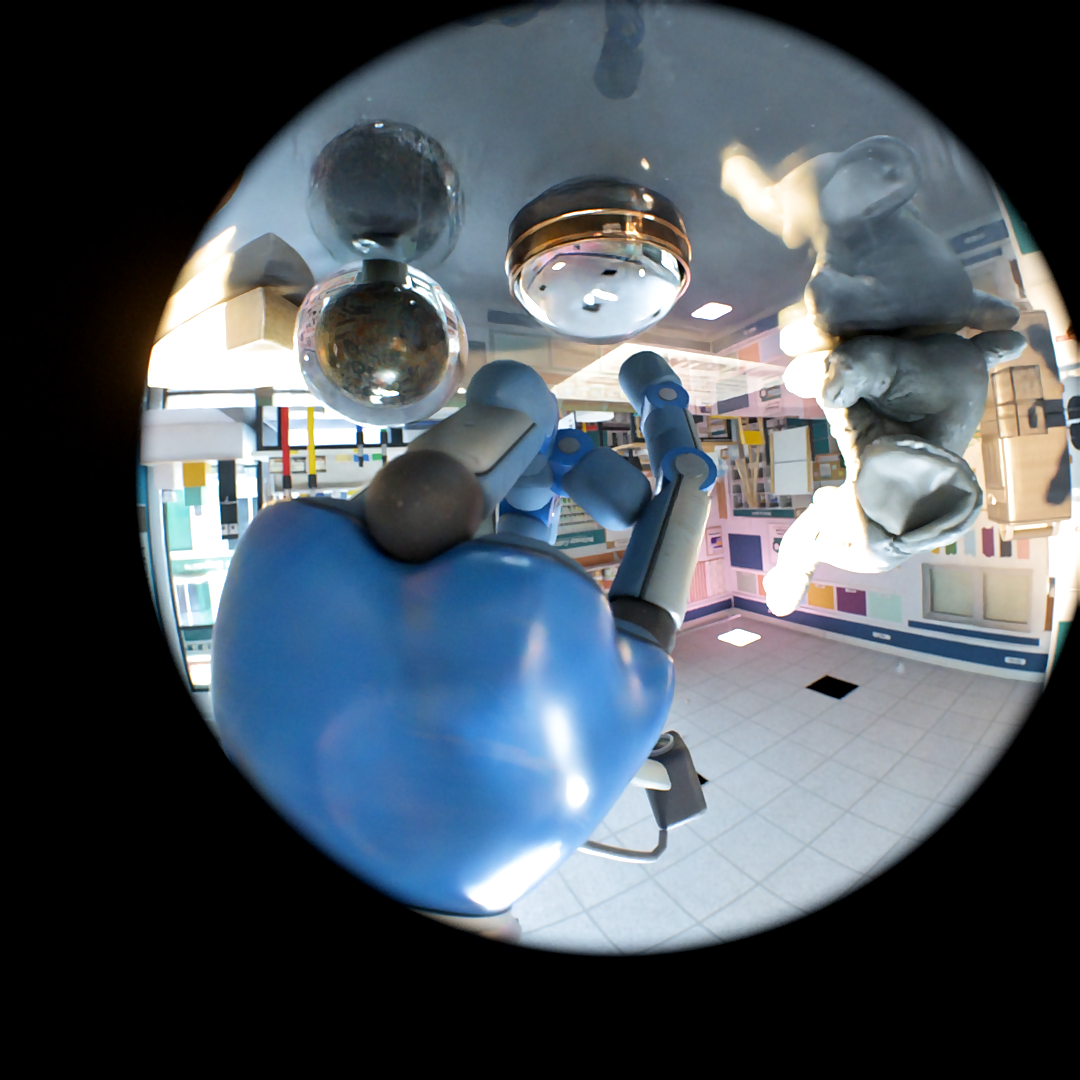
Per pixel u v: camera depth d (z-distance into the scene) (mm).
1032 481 1097
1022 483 1111
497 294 254
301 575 57
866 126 131
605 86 116
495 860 53
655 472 134
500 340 332
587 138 138
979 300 292
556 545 7422
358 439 1797
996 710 4238
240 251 167
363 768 51
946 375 312
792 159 152
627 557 108
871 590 6818
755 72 111
